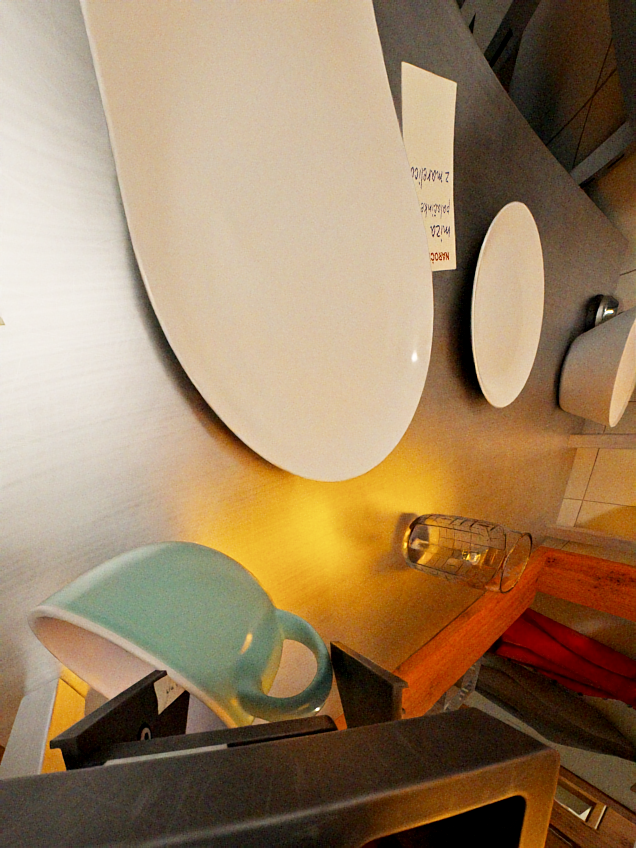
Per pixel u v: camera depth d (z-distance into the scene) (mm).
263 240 149
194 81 105
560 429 565
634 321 346
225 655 112
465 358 309
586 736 1042
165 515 199
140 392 158
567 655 920
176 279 133
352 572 352
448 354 291
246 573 139
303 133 132
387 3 138
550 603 988
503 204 238
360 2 120
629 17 269
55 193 102
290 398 209
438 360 287
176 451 185
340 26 121
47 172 99
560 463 645
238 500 228
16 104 92
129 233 119
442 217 210
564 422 563
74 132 99
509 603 749
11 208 98
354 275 190
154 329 147
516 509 587
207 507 215
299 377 205
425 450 338
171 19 98
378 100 137
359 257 185
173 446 183
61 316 121
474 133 192
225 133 116
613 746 983
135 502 184
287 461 218
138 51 94
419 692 599
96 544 180
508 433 440
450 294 256
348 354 219
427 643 577
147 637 92
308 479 259
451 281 249
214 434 195
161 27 97
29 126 94
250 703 114
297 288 174
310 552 298
